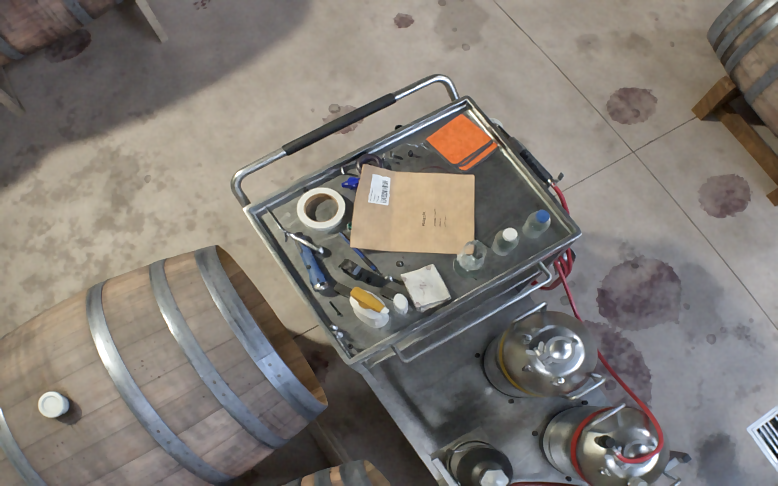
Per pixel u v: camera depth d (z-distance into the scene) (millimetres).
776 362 2282
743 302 2355
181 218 2456
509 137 1585
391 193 1491
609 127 2580
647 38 2721
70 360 1333
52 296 2358
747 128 2487
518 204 1491
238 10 2760
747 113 2609
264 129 2573
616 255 2413
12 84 2655
